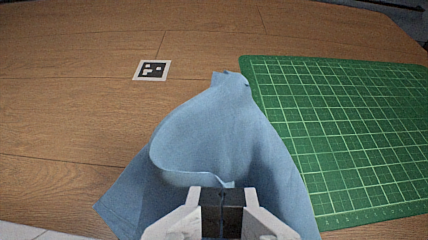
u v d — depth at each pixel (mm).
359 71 366
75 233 192
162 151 112
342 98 318
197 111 105
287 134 272
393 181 228
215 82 105
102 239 191
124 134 272
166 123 102
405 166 240
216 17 483
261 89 325
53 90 323
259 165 124
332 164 244
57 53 393
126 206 210
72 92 320
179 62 368
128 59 374
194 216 81
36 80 340
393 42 461
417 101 321
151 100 310
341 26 491
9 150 249
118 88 326
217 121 111
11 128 272
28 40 434
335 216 205
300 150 257
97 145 260
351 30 481
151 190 134
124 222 201
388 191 220
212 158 128
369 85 342
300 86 332
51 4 575
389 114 299
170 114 104
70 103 305
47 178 228
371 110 303
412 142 265
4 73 356
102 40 419
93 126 278
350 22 513
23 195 212
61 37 435
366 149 258
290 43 420
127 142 264
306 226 131
